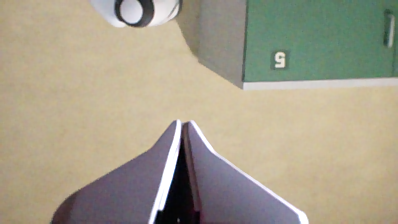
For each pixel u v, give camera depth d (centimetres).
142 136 384.8
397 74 357.8
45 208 378.9
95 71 371.9
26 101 365.9
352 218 426.7
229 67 350.0
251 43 335.3
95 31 368.0
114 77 375.0
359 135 417.4
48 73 366.1
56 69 366.7
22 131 368.3
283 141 406.0
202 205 19.9
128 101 379.2
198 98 388.6
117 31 370.8
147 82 379.9
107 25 369.0
